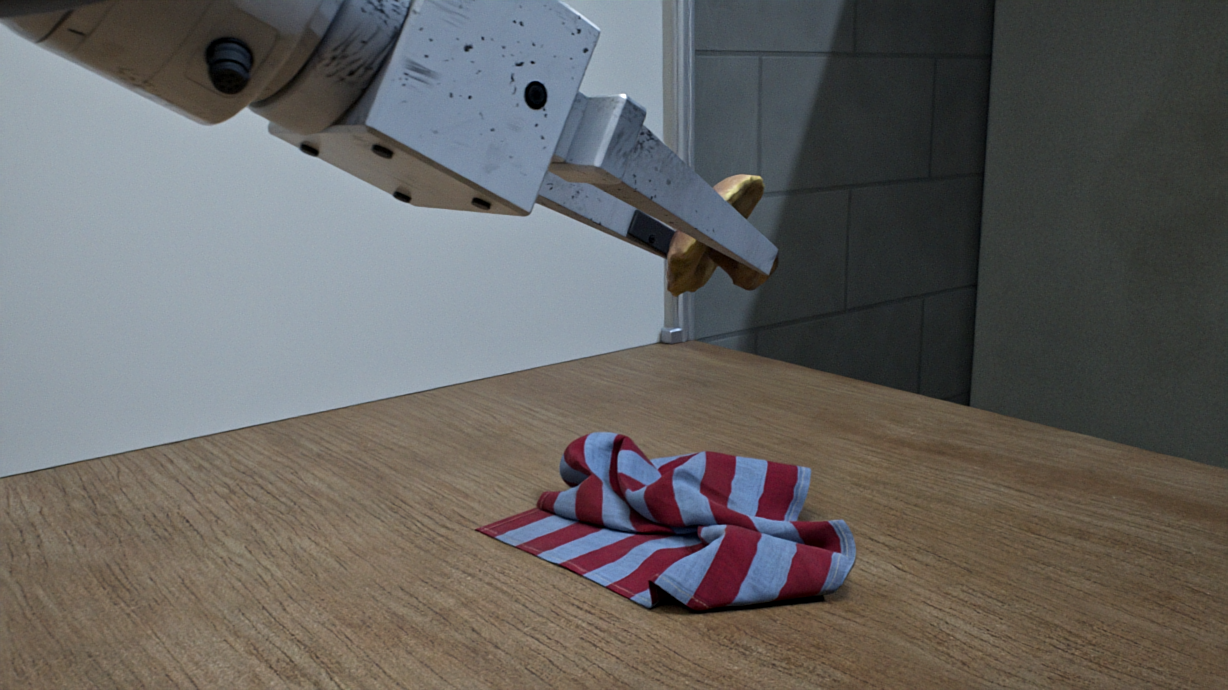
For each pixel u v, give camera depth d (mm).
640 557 704
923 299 1839
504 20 308
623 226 423
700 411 1043
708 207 368
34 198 868
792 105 1565
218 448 954
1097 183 1717
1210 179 1579
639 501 750
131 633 627
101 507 821
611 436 810
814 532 710
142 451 949
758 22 1497
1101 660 581
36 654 605
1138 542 730
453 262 1125
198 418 983
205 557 729
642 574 685
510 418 1030
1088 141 1718
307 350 1038
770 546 654
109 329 921
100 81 884
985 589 665
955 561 705
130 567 715
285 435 988
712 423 1005
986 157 1870
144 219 924
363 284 1064
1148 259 1670
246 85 265
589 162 321
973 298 1929
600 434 816
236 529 775
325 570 706
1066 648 594
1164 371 1677
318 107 295
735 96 1494
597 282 1252
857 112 1654
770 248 403
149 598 671
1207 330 1615
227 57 258
